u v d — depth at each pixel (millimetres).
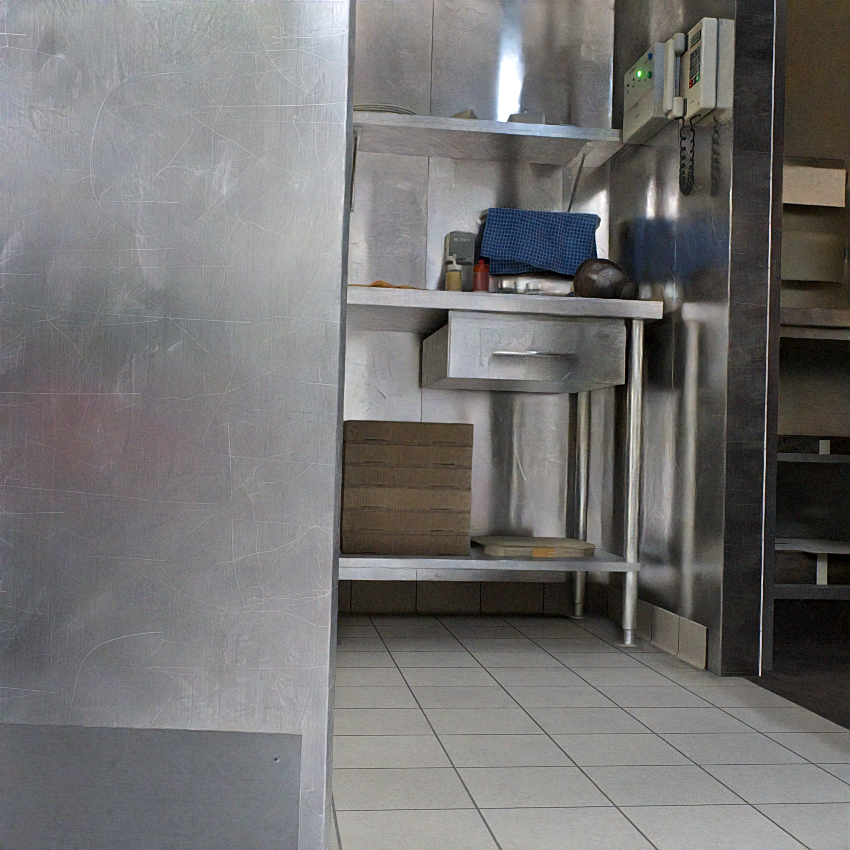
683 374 2827
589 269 2980
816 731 2051
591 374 2895
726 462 2554
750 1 2583
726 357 2561
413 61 3433
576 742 1923
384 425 2928
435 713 2105
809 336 2988
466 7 3460
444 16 3449
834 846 1439
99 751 884
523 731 1988
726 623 2547
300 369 887
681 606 2789
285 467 885
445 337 2913
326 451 885
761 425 2567
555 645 2894
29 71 900
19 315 896
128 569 888
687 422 2789
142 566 887
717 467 2592
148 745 882
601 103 3515
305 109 892
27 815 884
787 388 3571
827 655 2858
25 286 896
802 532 3569
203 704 883
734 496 2555
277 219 890
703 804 1598
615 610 3304
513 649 2817
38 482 892
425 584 3404
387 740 1899
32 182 898
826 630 3032
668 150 2990
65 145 898
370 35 3416
